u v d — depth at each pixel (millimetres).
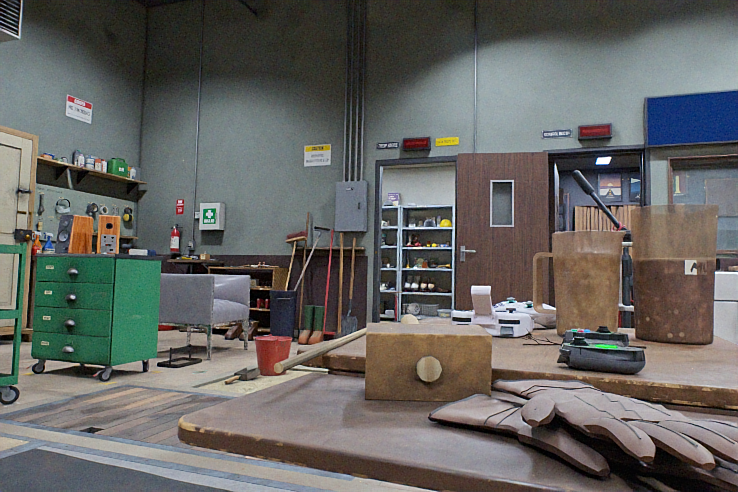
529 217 5247
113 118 6754
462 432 427
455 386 530
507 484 330
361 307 5916
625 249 1776
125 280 3512
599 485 322
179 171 6934
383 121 5987
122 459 2005
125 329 3512
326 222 6144
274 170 6436
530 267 5212
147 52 7267
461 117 5678
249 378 3638
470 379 530
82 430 2375
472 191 5352
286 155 6392
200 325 4421
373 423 448
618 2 5212
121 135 6878
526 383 495
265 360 3821
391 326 577
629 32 5158
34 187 5203
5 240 4925
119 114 6847
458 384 530
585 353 575
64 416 2582
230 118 6713
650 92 5056
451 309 8717
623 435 295
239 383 3542
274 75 6532
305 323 5613
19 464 1912
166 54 7149
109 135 6693
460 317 930
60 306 3554
